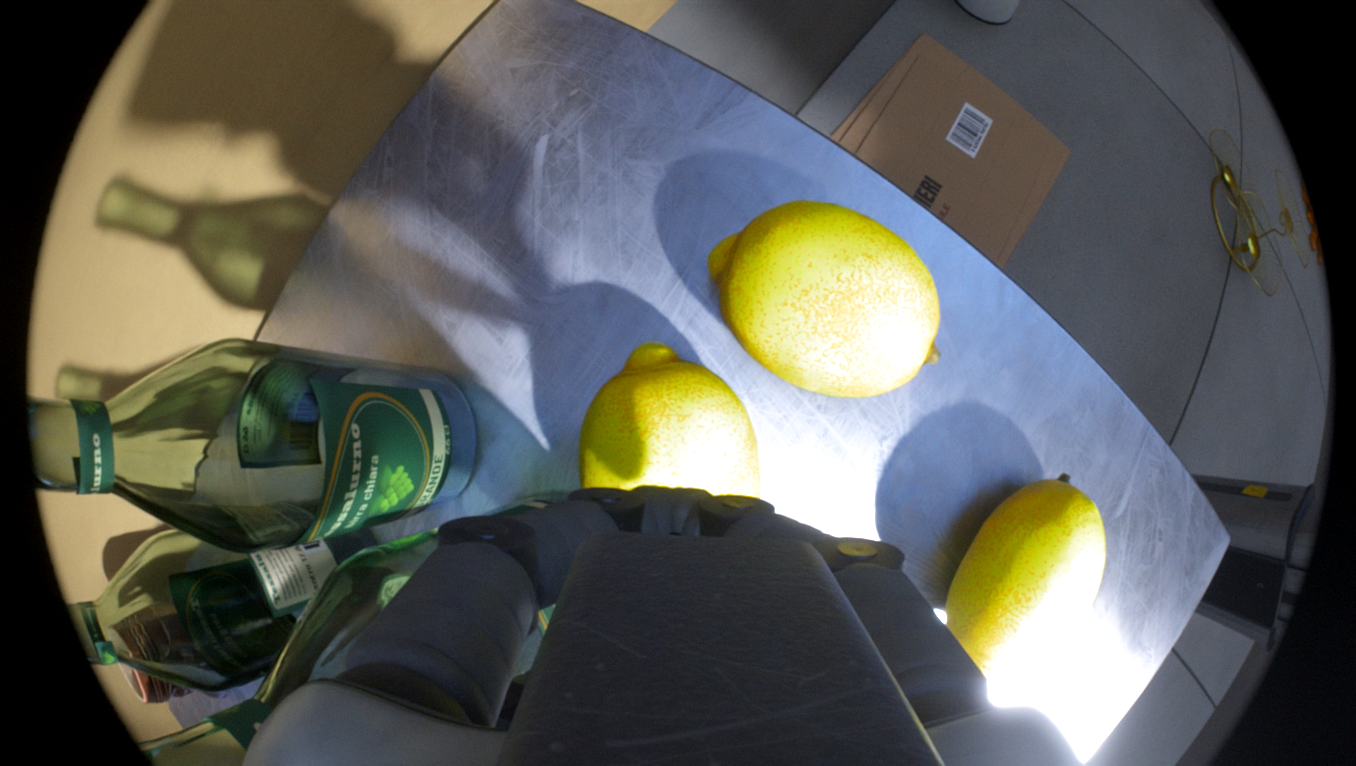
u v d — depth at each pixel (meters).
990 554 0.222
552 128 0.311
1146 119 1.035
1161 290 1.024
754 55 0.781
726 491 0.226
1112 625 0.256
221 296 0.301
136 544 0.294
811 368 0.231
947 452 0.277
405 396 0.242
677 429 0.222
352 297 0.322
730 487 0.227
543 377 0.304
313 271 0.328
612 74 0.308
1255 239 0.841
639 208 0.302
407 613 0.067
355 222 0.325
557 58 0.313
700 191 0.298
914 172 1.092
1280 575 0.304
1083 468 0.266
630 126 0.305
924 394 0.280
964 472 0.275
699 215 0.298
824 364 0.228
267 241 0.316
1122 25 1.043
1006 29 1.097
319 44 0.248
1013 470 0.271
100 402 0.098
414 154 0.322
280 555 0.226
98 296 0.184
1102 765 0.957
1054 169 1.058
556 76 0.313
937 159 1.087
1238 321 0.974
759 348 0.240
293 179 0.305
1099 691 0.253
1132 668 0.250
